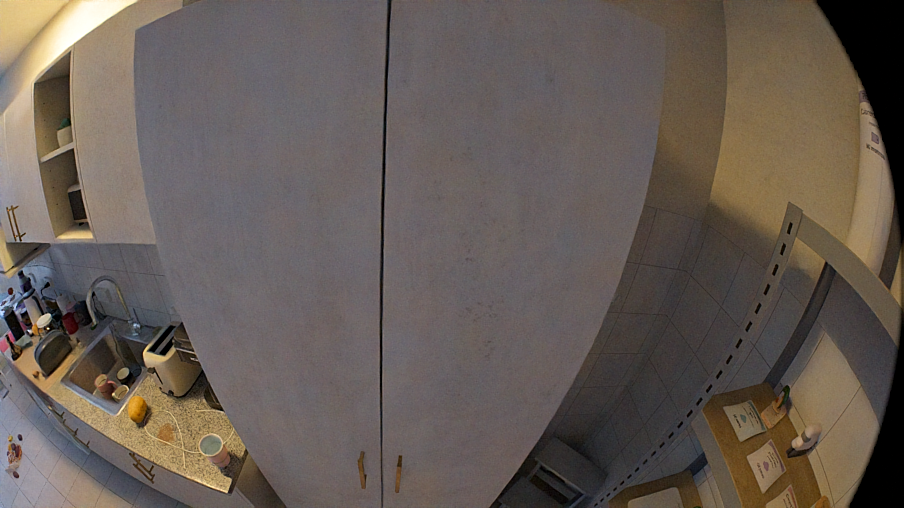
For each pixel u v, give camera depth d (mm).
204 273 443
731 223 622
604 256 372
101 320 1230
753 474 239
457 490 742
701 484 552
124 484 1204
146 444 747
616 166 311
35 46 458
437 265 403
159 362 857
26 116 424
